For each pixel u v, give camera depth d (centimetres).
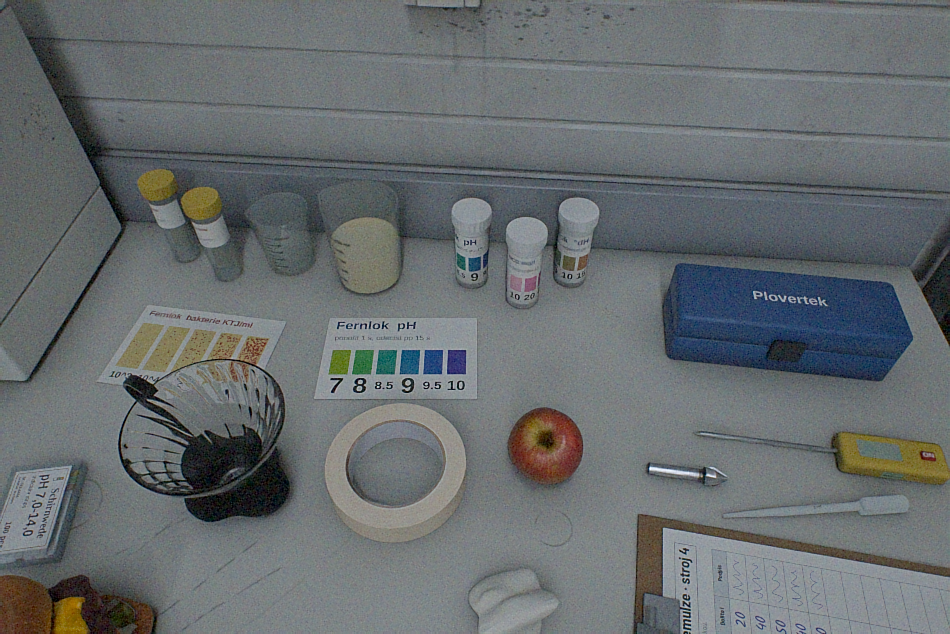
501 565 50.8
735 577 49.8
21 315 60.3
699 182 71.3
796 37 59.0
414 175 70.9
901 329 58.7
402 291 70.4
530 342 65.7
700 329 60.5
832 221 69.6
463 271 69.1
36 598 40.7
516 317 68.0
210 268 72.7
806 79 61.8
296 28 62.2
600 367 63.7
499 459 56.9
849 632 47.2
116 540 52.0
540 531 52.6
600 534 52.5
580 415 60.0
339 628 47.7
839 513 53.7
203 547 51.7
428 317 68.0
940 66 59.8
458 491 52.4
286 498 52.2
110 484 55.3
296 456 57.1
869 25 57.7
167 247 75.0
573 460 51.6
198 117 70.3
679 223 71.4
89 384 62.2
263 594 49.3
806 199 68.3
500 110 66.7
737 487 55.2
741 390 61.9
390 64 64.1
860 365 61.1
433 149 70.8
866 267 73.1
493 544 51.9
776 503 54.3
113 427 59.0
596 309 68.8
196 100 68.8
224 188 73.2
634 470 56.3
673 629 47.0
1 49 56.7
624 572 50.4
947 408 60.6
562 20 59.6
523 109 66.4
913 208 67.6
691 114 65.3
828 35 58.6
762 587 49.3
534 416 52.7
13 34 58.0
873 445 55.9
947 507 54.1
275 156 73.2
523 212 72.1
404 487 55.2
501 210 72.2
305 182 71.6
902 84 61.3
